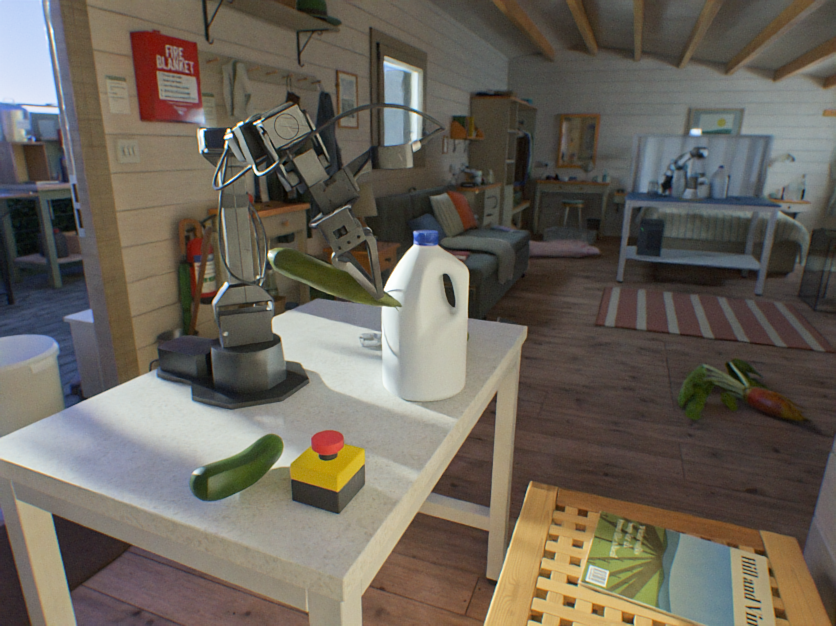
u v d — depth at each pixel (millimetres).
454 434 867
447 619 1428
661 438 2342
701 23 4554
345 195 604
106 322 2088
